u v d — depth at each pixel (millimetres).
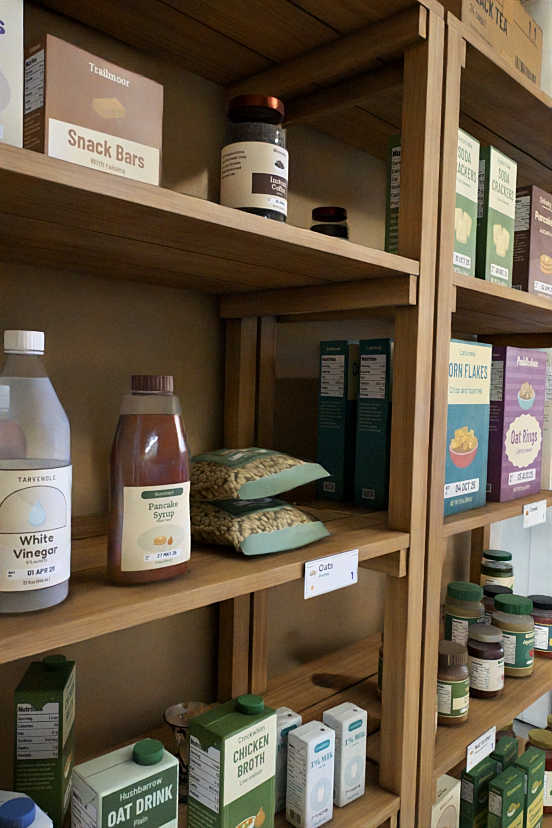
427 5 903
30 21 937
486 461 1181
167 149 1117
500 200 1160
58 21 967
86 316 1024
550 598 1502
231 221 667
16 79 539
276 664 1379
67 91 648
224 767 749
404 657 946
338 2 896
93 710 1068
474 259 1115
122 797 655
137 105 709
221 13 930
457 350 1078
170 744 1074
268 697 1245
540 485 1356
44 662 905
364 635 1601
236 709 810
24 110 658
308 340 1400
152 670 1149
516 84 1120
